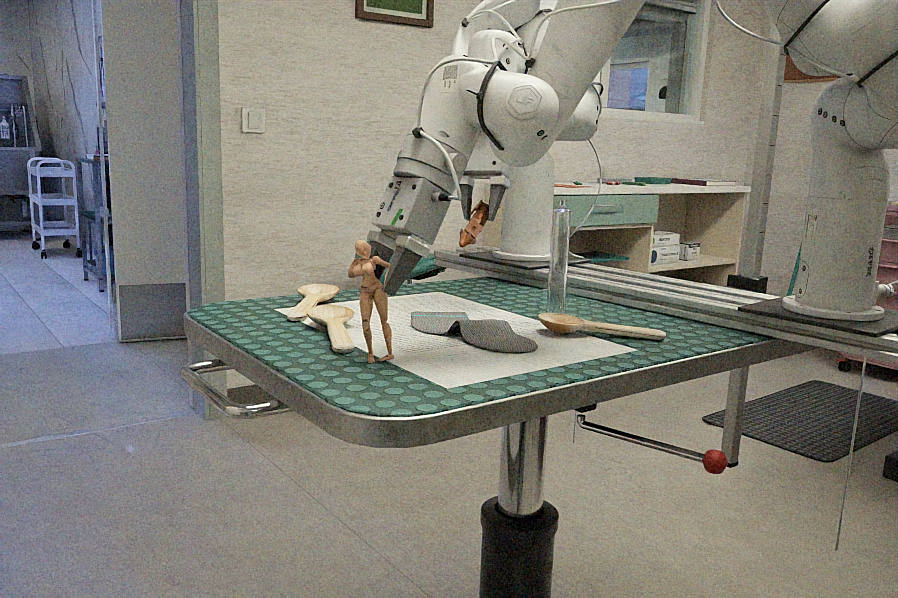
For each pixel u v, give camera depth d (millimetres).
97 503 2178
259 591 1783
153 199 3760
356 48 2928
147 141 3697
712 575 1919
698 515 2234
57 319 4280
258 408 798
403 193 831
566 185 3352
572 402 814
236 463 2477
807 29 920
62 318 4307
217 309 1087
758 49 4449
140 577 1823
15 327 4076
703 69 4241
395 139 3105
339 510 2187
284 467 2460
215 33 2599
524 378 814
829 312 990
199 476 2374
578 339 988
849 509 2306
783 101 4364
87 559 1891
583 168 3774
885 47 855
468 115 826
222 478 2365
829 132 987
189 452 2550
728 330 1069
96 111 5911
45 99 7591
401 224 811
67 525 2051
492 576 1188
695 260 4005
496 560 1177
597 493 2353
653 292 1169
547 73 916
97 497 2214
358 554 1958
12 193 7095
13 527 2031
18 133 7636
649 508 2267
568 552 2004
